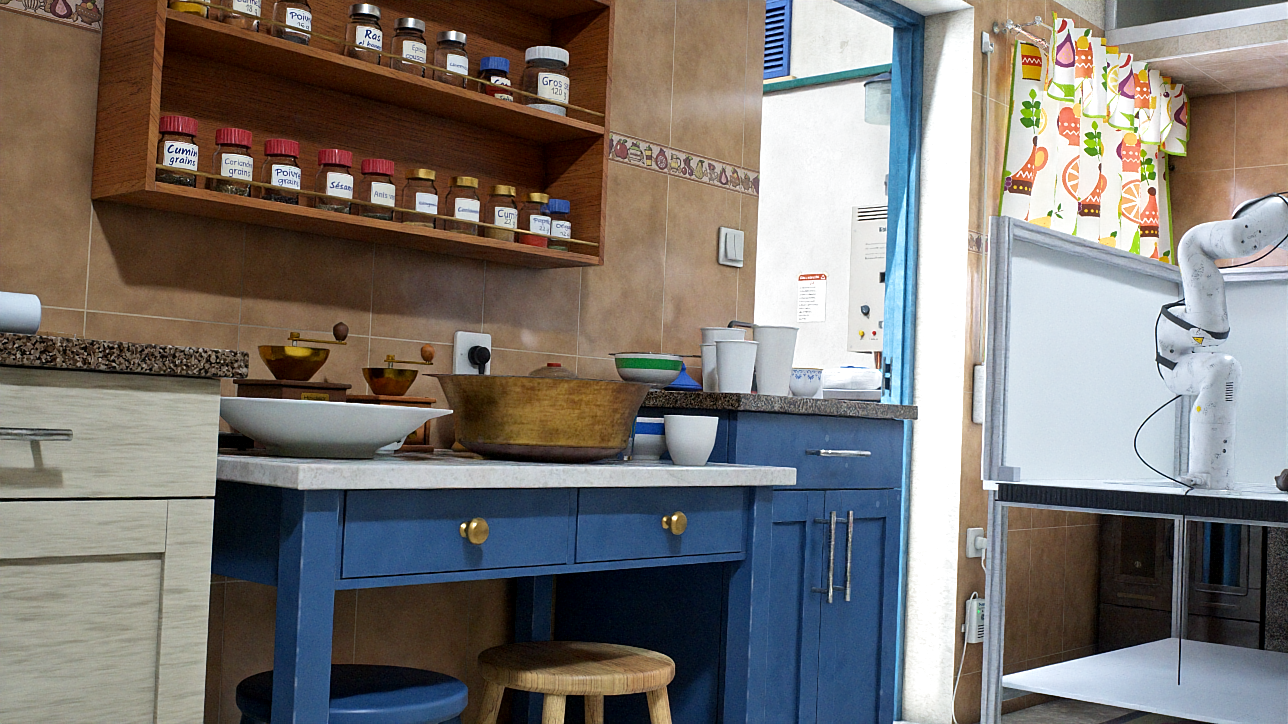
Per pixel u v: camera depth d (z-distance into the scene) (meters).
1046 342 3.533
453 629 2.425
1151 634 4.334
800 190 6.010
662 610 2.429
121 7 1.896
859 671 2.647
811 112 5.995
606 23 2.495
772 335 2.478
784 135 6.088
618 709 2.485
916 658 3.849
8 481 1.288
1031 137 3.918
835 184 5.886
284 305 2.164
